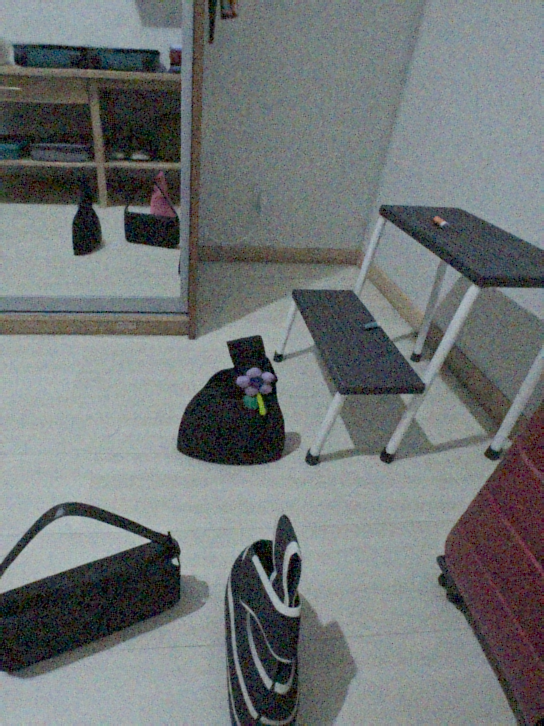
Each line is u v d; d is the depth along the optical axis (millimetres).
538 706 437
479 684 576
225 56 1416
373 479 880
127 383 1115
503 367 1034
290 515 800
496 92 1049
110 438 947
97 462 888
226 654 570
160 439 952
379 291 1668
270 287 1651
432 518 805
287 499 830
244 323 1406
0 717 527
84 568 559
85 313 1243
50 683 562
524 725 523
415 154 1427
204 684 569
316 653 606
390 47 1423
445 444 974
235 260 1855
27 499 804
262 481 865
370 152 1627
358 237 1836
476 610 554
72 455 901
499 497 520
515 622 488
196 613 646
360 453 941
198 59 876
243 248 1826
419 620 648
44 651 561
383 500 836
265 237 1813
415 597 678
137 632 620
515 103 988
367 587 689
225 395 886
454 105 1217
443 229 840
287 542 408
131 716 536
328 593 679
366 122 1562
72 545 730
